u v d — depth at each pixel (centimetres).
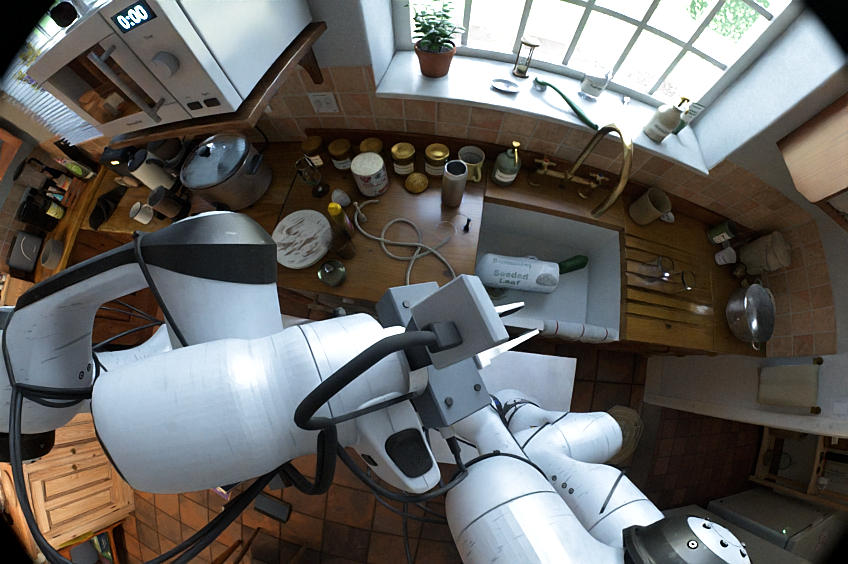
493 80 64.1
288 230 79.7
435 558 130.2
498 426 40.1
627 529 14.7
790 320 63.6
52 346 10.5
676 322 77.0
